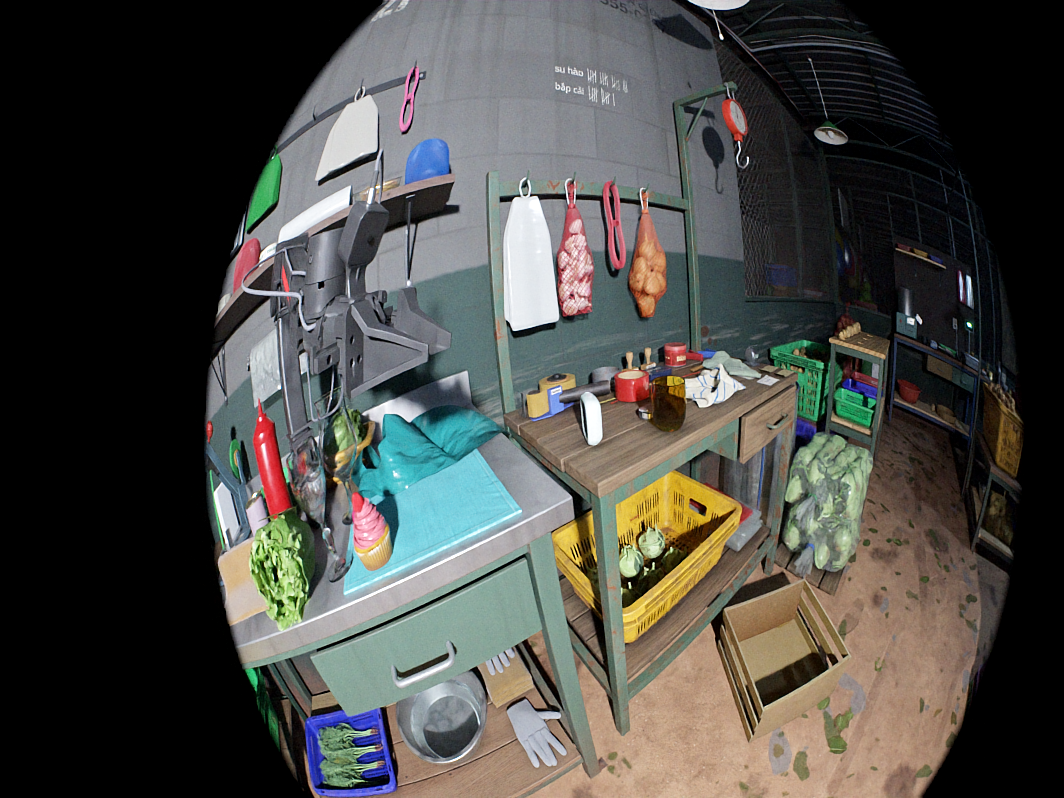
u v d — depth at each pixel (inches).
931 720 14.07
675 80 43.62
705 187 54.16
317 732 15.73
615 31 33.29
